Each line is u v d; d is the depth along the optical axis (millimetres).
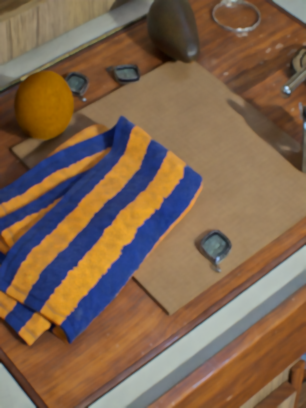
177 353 915
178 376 896
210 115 1151
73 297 925
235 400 1011
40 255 951
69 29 1270
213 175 1079
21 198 1024
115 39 1261
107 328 933
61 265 942
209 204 1047
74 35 1265
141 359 909
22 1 1217
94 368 900
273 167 1090
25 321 922
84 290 934
